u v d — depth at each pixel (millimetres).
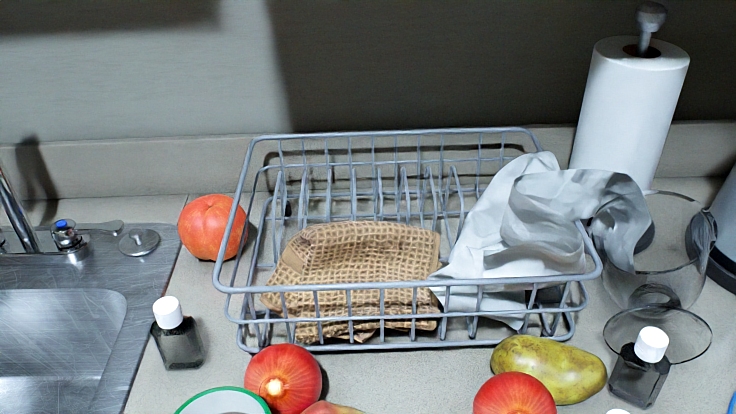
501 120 780
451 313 532
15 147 769
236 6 679
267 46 709
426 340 596
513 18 696
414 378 558
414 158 796
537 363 512
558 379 506
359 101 758
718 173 824
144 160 786
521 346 524
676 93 595
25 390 724
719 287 645
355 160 795
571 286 654
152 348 595
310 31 700
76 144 769
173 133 779
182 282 675
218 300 650
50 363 730
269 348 506
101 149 774
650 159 637
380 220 631
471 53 722
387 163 749
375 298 586
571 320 580
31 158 779
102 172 796
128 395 546
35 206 808
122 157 782
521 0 683
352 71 732
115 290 661
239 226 675
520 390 457
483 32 706
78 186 809
